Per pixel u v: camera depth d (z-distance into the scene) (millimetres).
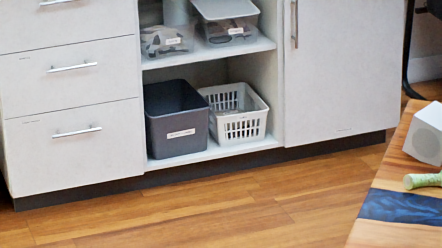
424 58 4888
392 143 2679
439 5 4509
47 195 4067
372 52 4133
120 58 3855
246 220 3915
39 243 3850
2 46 3718
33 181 3938
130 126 3965
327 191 4070
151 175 4158
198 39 4128
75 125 3903
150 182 4168
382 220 2352
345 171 4203
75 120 3895
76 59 3811
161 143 4078
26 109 3828
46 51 3769
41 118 3856
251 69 4337
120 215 3998
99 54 3828
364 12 4060
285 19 3979
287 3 3957
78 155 3950
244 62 4401
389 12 4090
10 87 3781
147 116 4033
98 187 4114
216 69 4603
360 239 2288
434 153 2549
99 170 3996
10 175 3905
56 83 3823
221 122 4126
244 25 4085
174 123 4059
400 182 2499
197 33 4186
